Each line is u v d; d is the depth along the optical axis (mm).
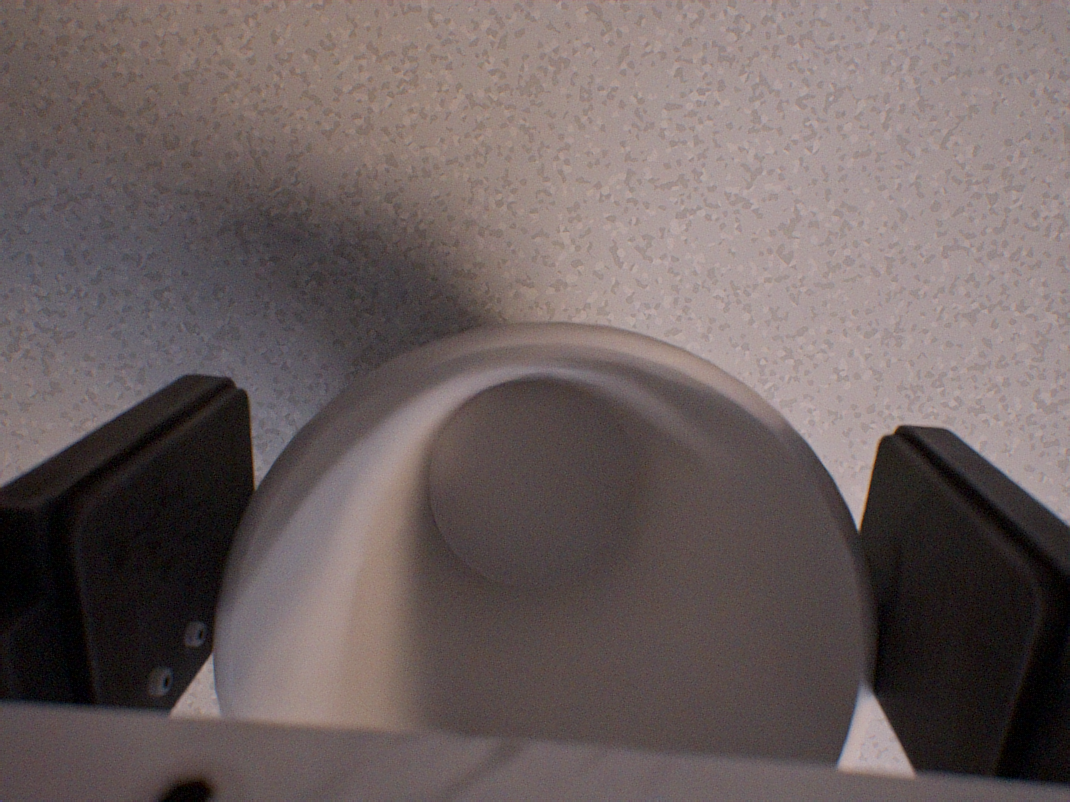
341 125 195
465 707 144
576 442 197
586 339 91
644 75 195
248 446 102
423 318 200
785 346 203
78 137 193
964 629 76
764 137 198
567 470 198
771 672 116
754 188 199
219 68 193
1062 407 206
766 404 92
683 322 201
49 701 68
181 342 198
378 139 195
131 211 195
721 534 141
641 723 136
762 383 203
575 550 200
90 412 200
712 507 144
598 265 199
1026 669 66
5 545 65
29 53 191
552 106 195
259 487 92
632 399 148
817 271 201
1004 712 69
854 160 199
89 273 196
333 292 198
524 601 192
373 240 197
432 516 196
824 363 203
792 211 199
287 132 194
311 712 111
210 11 191
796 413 204
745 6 194
